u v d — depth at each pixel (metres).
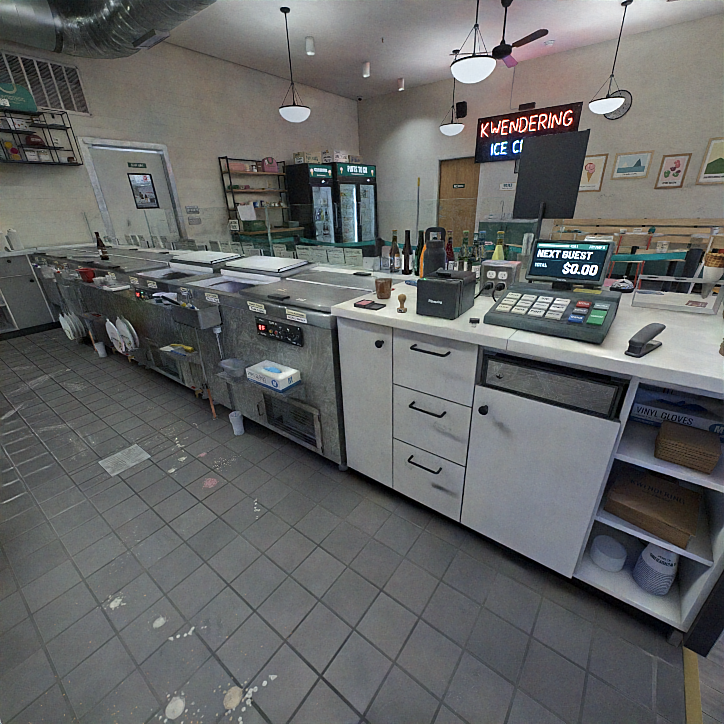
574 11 4.430
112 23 3.488
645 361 0.848
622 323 1.103
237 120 5.888
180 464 1.946
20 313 3.980
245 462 1.945
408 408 1.361
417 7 4.218
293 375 1.631
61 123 4.221
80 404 2.589
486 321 1.118
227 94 5.666
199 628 1.182
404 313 1.275
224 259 2.532
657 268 5.513
